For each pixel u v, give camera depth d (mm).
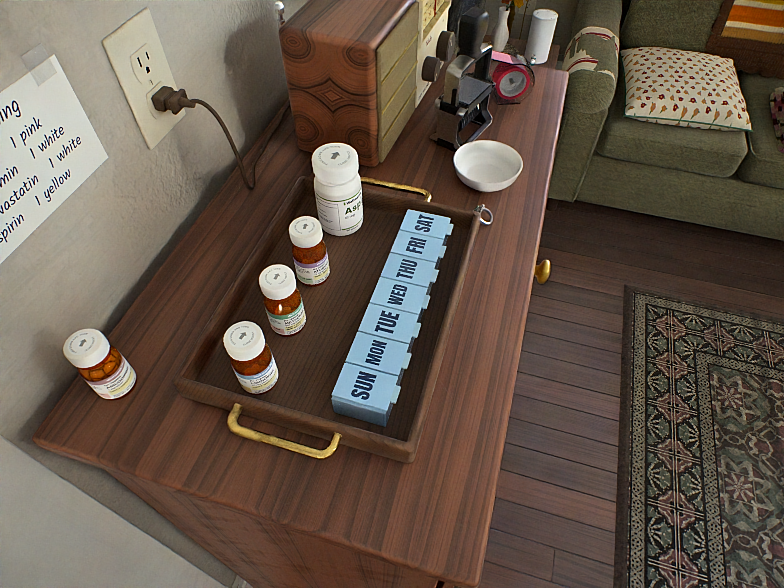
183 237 596
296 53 574
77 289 495
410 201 592
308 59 574
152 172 558
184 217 633
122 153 510
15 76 388
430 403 470
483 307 536
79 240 483
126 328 518
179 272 563
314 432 440
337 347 499
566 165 1918
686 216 1957
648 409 1600
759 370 1686
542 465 1497
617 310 1838
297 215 609
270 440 421
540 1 2321
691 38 1923
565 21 2354
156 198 575
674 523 1397
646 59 1796
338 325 514
